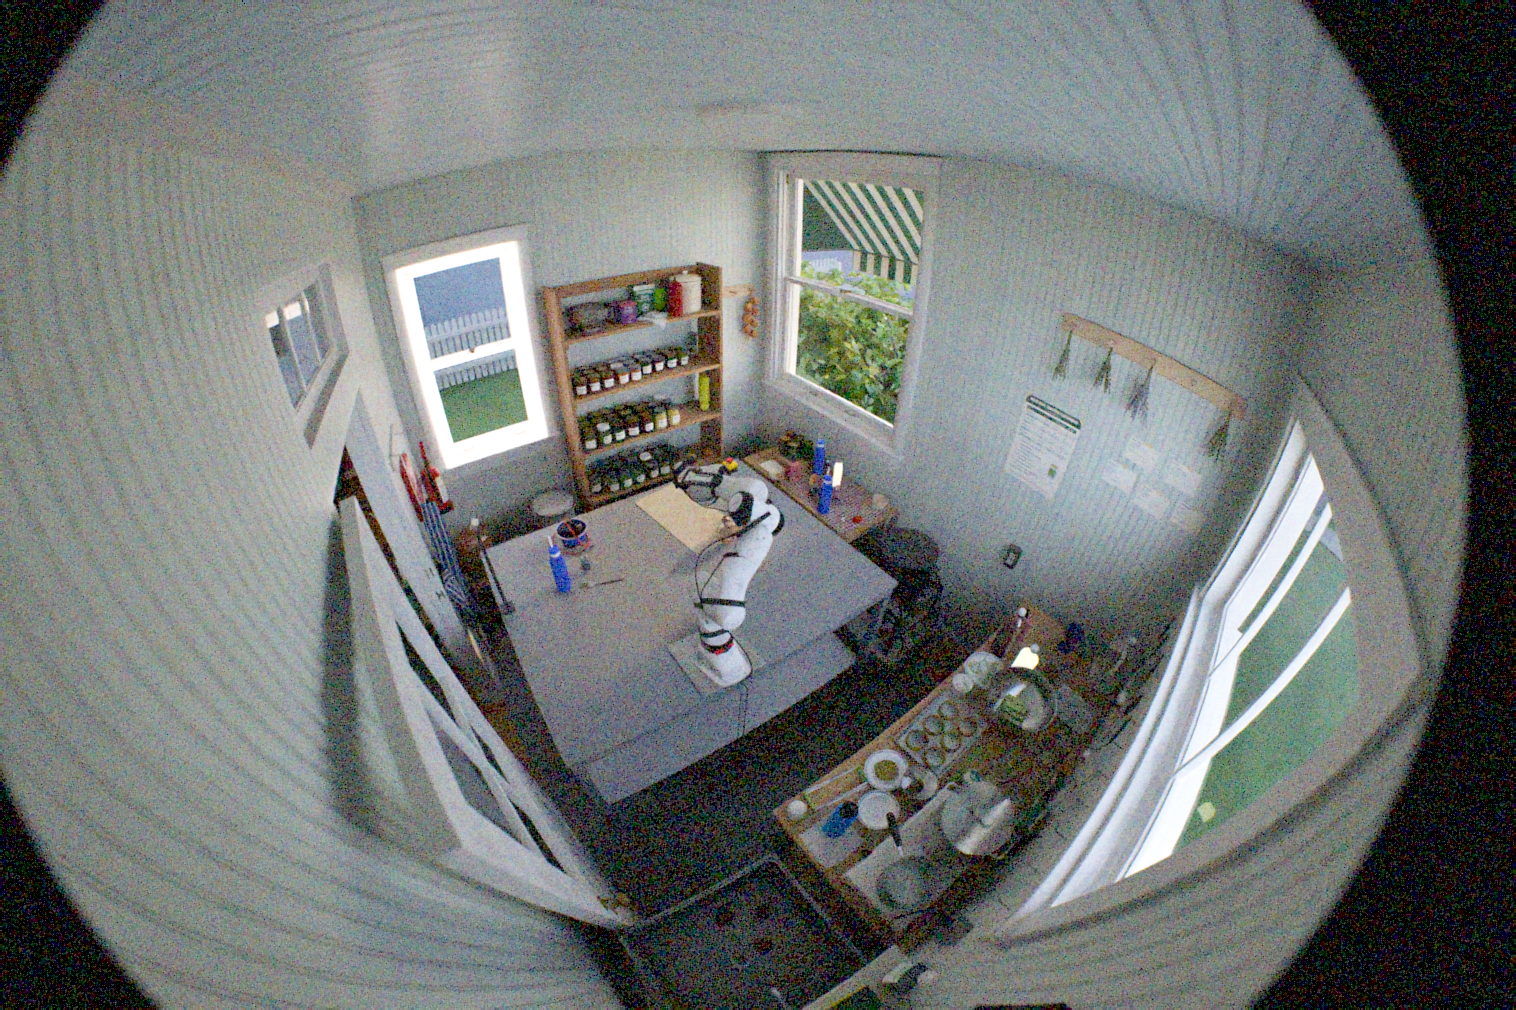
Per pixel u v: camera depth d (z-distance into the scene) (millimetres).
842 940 927
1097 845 546
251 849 187
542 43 432
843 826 1138
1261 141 180
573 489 3267
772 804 2054
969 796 1056
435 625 2113
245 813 210
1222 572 933
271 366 635
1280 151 161
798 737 2376
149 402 253
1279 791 138
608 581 2183
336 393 1098
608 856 1817
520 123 1013
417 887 429
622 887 1681
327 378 1151
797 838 1243
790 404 3427
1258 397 887
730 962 1057
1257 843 125
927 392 2379
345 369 1262
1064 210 1380
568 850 1145
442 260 2132
